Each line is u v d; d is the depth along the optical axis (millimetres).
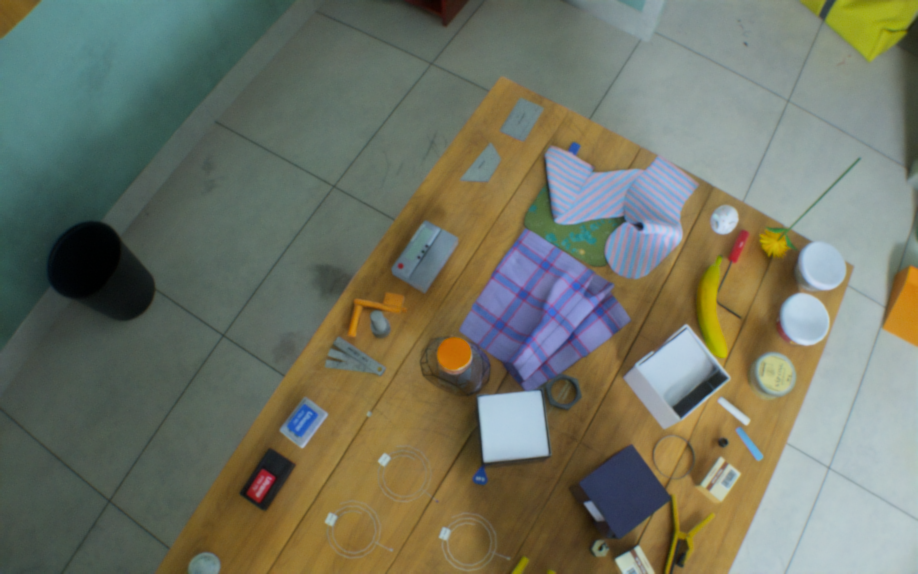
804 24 2375
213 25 1900
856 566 1714
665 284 1062
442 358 894
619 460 874
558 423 985
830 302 1058
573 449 972
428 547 922
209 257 1997
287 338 1914
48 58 1431
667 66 2275
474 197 1109
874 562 1717
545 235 1082
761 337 1035
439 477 956
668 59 2286
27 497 1737
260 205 2059
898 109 2251
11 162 1486
